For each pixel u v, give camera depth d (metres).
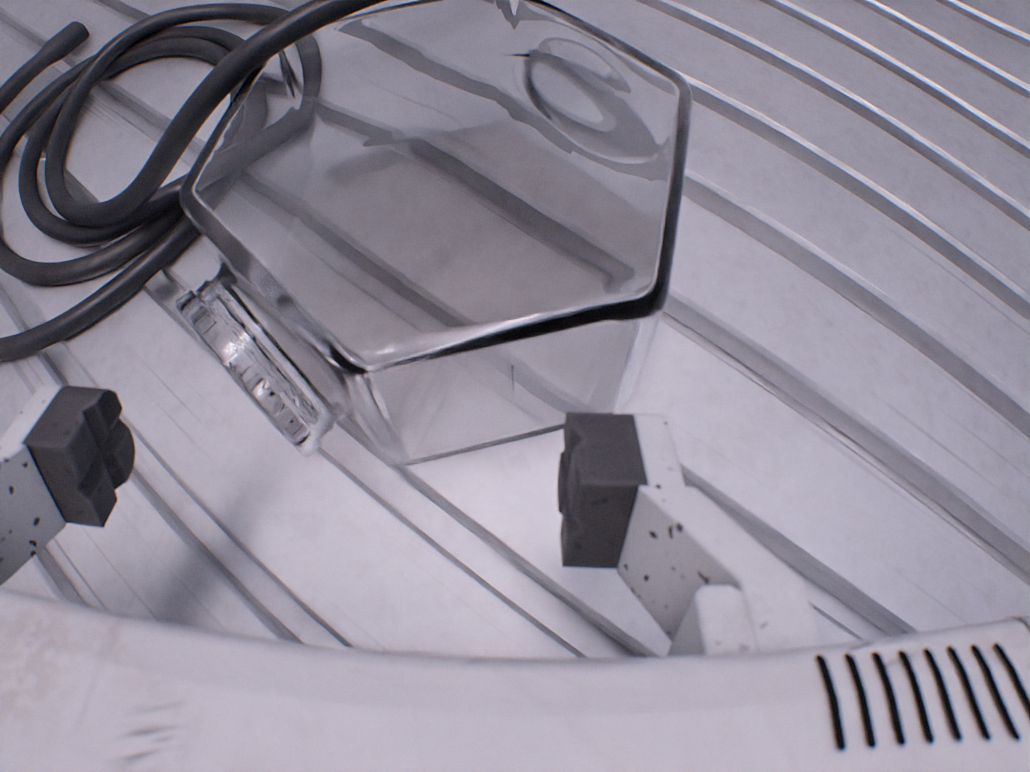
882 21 0.235
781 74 0.216
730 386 0.167
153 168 0.153
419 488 0.163
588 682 0.053
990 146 0.205
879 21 0.235
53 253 0.192
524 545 0.152
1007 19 0.240
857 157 0.199
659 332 0.173
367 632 0.145
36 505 0.086
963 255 0.186
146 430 0.165
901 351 0.170
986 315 0.174
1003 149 0.204
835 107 0.209
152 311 0.181
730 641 0.065
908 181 0.196
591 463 0.088
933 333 0.173
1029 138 0.208
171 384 0.171
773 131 0.207
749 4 0.235
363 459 0.174
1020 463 0.155
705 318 0.177
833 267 0.183
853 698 0.050
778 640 0.065
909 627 0.140
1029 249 0.185
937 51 0.228
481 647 0.143
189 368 0.173
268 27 0.134
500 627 0.145
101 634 0.052
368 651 0.056
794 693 0.052
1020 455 0.156
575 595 0.147
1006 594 0.140
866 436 0.165
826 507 0.153
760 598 0.069
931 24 0.236
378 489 0.171
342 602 0.147
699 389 0.167
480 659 0.056
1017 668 0.051
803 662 0.055
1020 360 0.168
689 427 0.163
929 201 0.192
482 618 0.146
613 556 0.094
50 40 0.231
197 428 0.165
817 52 0.223
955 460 0.156
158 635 0.053
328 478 0.160
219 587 0.149
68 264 0.180
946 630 0.058
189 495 0.170
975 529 0.157
